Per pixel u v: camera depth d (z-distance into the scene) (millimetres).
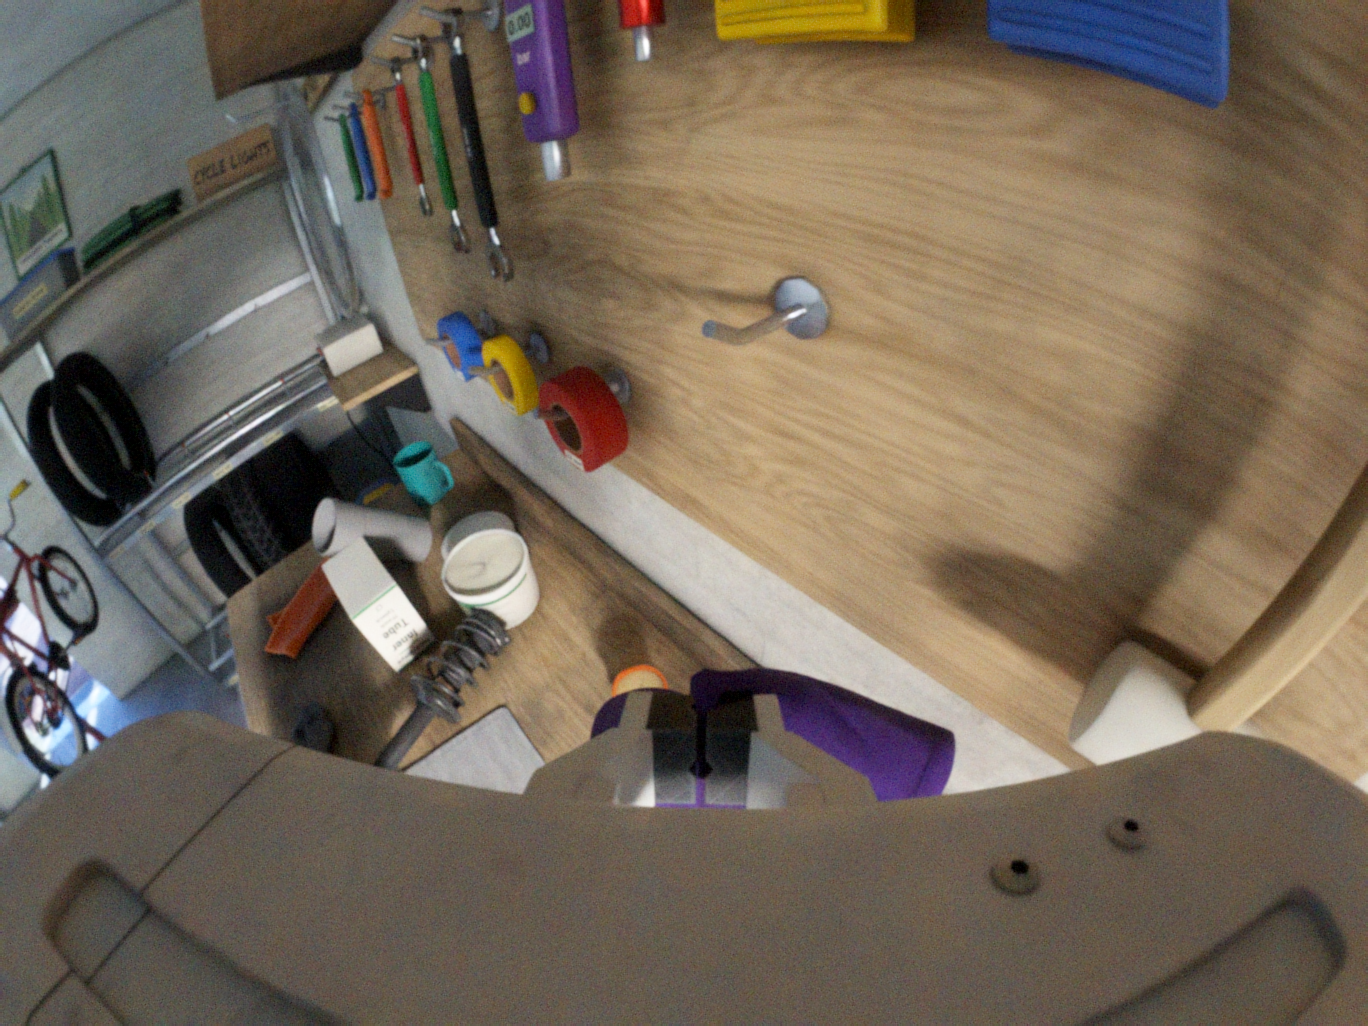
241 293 1433
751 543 411
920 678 371
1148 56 59
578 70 255
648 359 379
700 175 248
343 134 513
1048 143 126
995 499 227
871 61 151
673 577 613
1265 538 123
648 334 362
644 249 315
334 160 854
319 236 1187
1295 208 66
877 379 245
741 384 321
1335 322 70
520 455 810
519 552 702
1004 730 325
